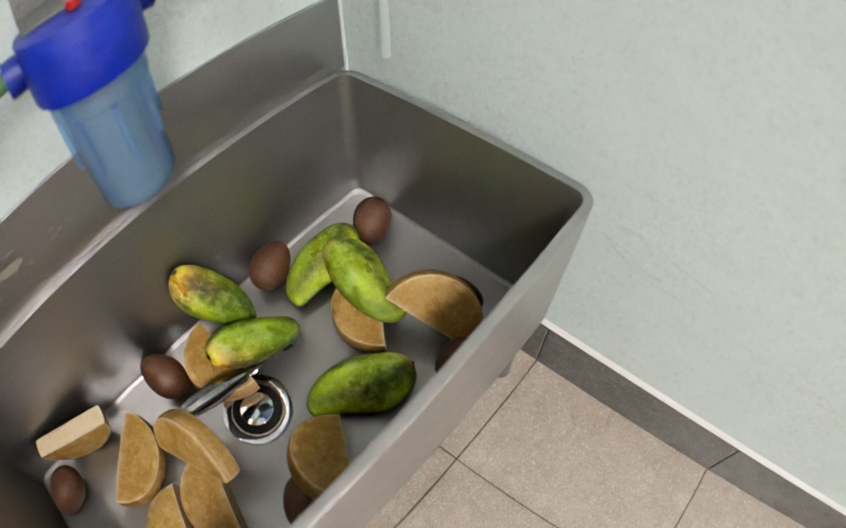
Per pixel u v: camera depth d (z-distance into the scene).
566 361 0.831
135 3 0.303
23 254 0.394
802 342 0.470
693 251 0.518
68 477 0.457
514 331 0.552
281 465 0.564
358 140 0.776
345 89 0.708
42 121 0.359
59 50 0.253
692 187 0.470
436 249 0.783
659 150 0.471
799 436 0.551
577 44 0.455
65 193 0.419
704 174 0.450
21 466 0.440
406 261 0.768
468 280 0.749
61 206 0.421
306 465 0.494
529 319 0.596
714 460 0.719
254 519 0.515
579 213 0.530
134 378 0.610
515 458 0.783
